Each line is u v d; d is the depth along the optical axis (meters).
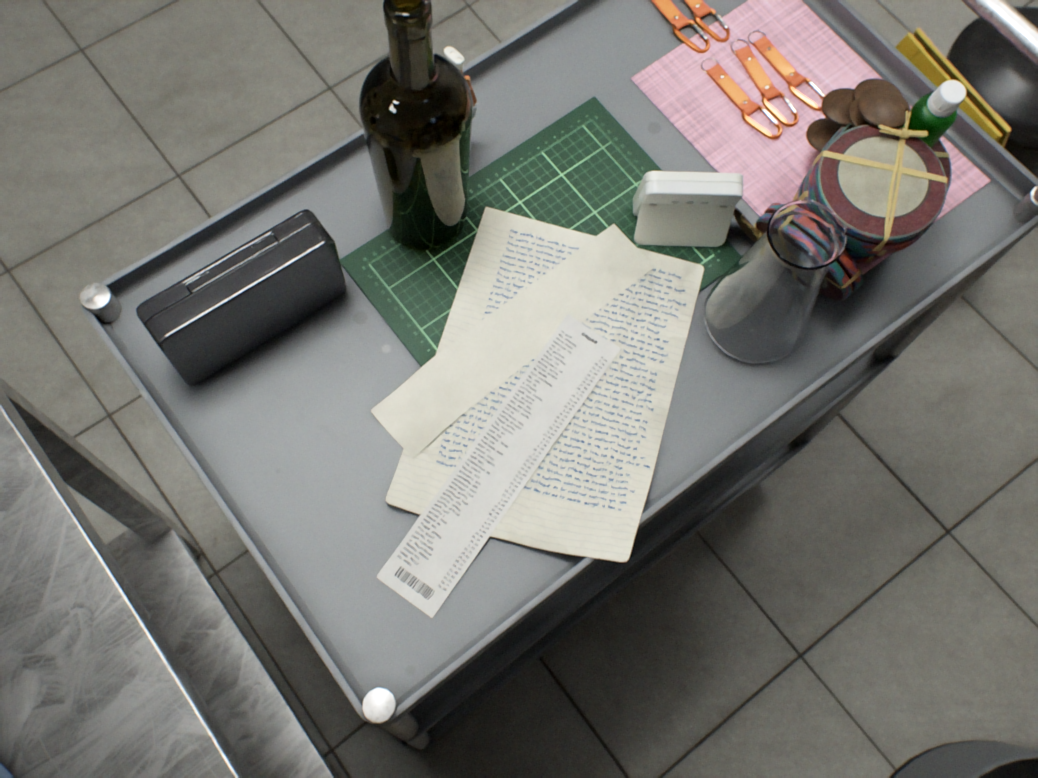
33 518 0.817
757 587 1.720
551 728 1.630
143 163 1.958
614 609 1.698
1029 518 1.781
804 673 1.675
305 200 0.982
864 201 0.848
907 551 1.752
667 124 1.028
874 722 1.655
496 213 0.981
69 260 1.882
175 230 1.912
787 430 1.289
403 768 1.602
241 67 2.043
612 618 1.693
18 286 1.861
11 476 0.828
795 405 0.910
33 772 0.754
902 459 1.809
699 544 1.742
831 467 1.799
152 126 1.987
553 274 0.960
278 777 1.406
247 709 1.434
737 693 1.660
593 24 1.067
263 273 0.838
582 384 0.923
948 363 1.877
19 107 1.989
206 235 0.955
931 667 1.688
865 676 1.678
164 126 1.988
